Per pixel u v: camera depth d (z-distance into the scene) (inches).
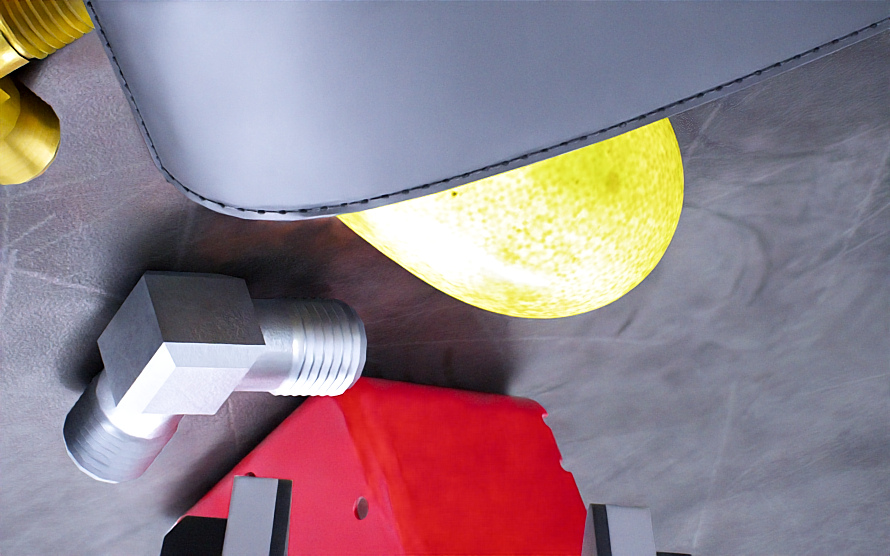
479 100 11.65
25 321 19.25
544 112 11.87
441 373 22.17
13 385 20.00
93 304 19.36
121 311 19.24
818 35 12.04
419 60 11.31
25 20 15.26
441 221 15.83
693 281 22.22
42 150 16.42
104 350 19.45
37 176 16.59
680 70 11.93
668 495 26.10
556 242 15.96
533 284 16.19
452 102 11.61
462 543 20.60
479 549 20.69
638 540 10.62
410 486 20.61
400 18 11.04
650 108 12.09
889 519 28.73
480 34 11.29
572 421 23.86
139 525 22.80
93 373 20.24
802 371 24.56
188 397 19.19
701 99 12.16
